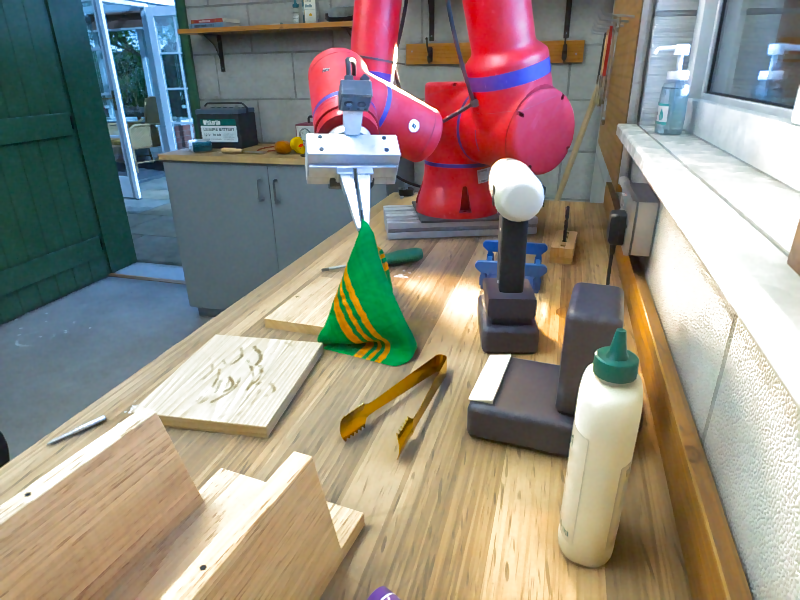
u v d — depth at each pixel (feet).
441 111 3.693
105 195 11.541
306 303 2.779
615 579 1.309
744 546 1.132
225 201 8.459
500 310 2.291
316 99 2.635
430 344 2.452
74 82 10.502
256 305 2.885
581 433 1.216
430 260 3.527
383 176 2.560
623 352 1.186
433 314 2.751
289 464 1.112
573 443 1.260
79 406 7.145
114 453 1.189
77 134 10.692
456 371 2.230
